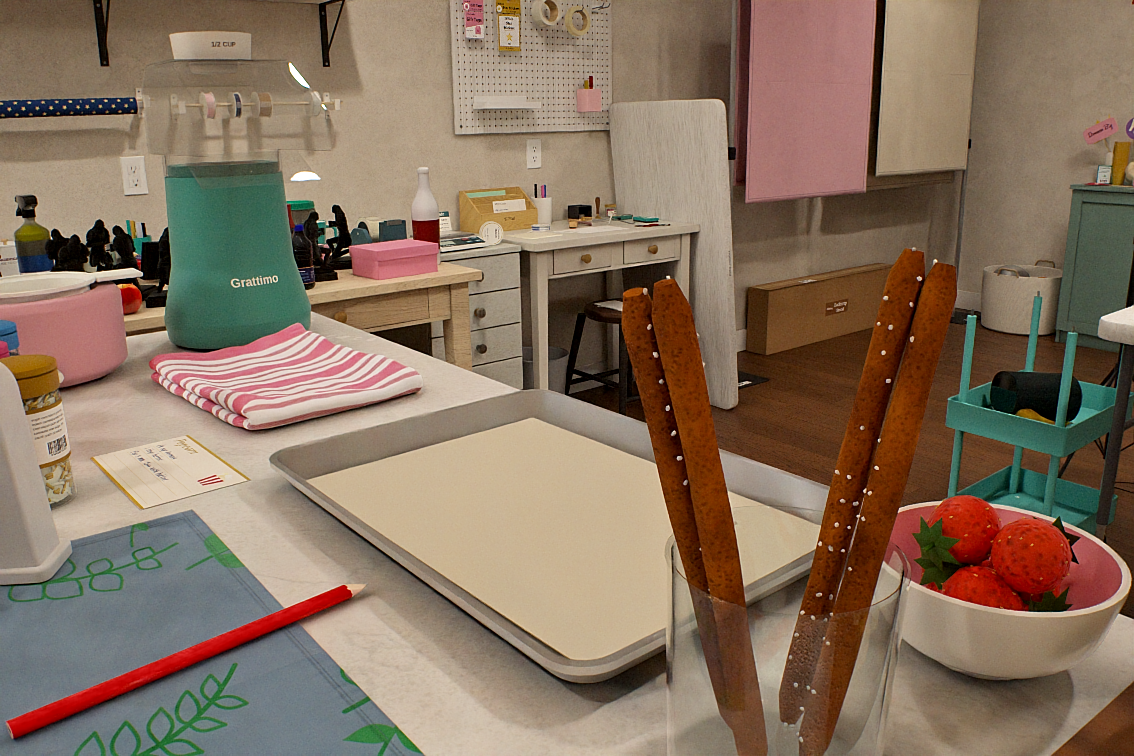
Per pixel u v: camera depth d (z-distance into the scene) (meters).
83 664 0.409
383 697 0.387
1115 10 4.497
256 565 0.505
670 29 3.856
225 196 0.949
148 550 0.522
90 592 0.474
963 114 4.838
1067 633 0.349
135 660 0.412
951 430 3.374
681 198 3.514
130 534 0.542
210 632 0.436
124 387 0.855
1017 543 0.373
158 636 0.432
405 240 2.604
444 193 3.341
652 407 0.274
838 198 4.838
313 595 0.472
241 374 0.853
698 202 3.449
